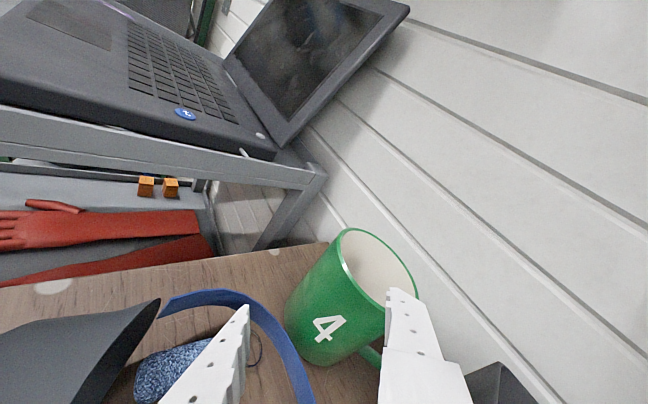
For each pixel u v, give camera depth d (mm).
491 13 202
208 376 57
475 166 203
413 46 252
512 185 184
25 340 67
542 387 166
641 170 140
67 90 145
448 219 216
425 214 232
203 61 377
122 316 85
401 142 255
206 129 211
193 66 327
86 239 420
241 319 82
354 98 309
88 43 204
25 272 353
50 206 427
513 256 181
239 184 553
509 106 188
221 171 210
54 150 136
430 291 223
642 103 143
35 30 172
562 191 164
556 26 171
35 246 373
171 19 616
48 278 347
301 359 171
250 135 258
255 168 230
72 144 138
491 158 195
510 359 178
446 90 225
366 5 261
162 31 418
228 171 215
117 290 139
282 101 293
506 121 189
